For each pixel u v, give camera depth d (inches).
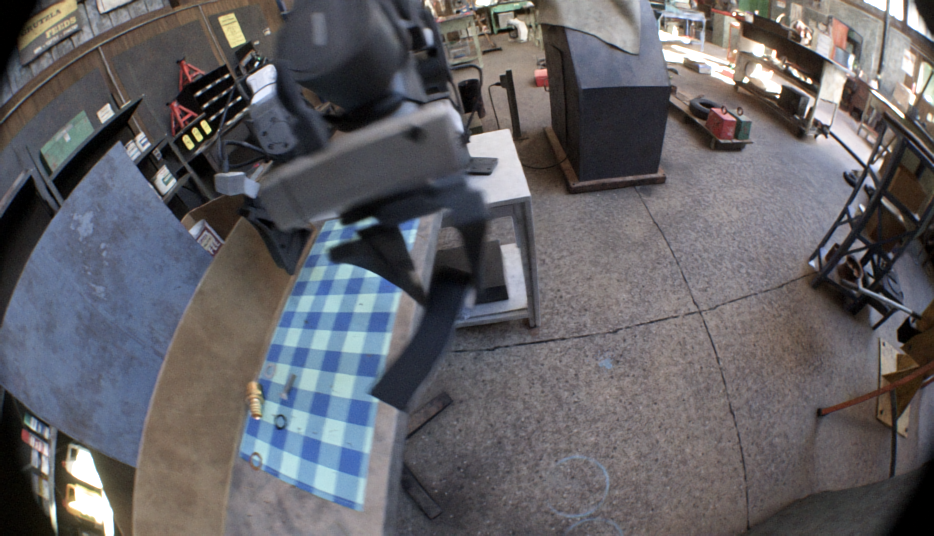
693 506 20.47
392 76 5.53
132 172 8.58
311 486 10.15
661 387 33.29
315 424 12.57
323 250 22.02
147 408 7.91
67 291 4.00
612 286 46.12
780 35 45.53
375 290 18.00
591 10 39.30
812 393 21.07
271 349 16.45
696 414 28.89
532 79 122.29
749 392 27.27
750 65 78.02
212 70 66.24
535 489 28.88
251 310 15.98
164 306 11.06
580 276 48.95
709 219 49.54
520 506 27.66
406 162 4.10
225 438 11.10
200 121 61.96
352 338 15.92
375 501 9.62
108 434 4.31
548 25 45.43
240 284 15.32
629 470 27.27
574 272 49.78
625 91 44.76
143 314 9.37
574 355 40.24
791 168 52.24
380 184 4.25
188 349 10.51
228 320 13.91
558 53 49.88
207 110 64.24
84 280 5.31
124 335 7.70
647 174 59.07
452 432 36.42
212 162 60.56
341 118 6.90
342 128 6.63
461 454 34.04
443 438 36.02
